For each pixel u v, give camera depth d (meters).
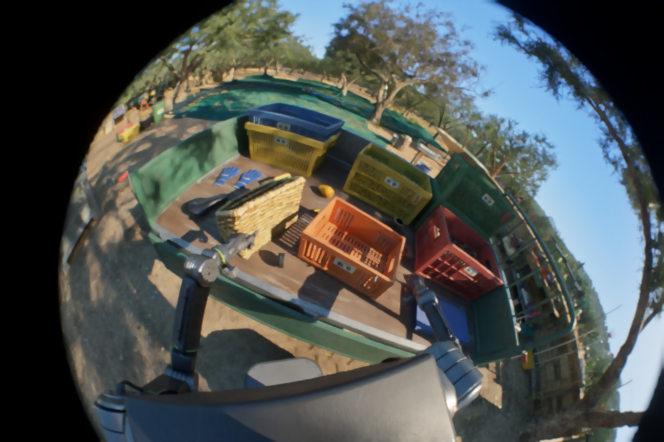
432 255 0.899
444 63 3.212
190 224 0.570
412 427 0.111
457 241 1.131
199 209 0.572
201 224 0.600
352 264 0.679
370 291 0.796
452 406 0.158
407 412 0.116
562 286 0.546
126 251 0.635
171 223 0.516
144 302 0.669
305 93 5.373
